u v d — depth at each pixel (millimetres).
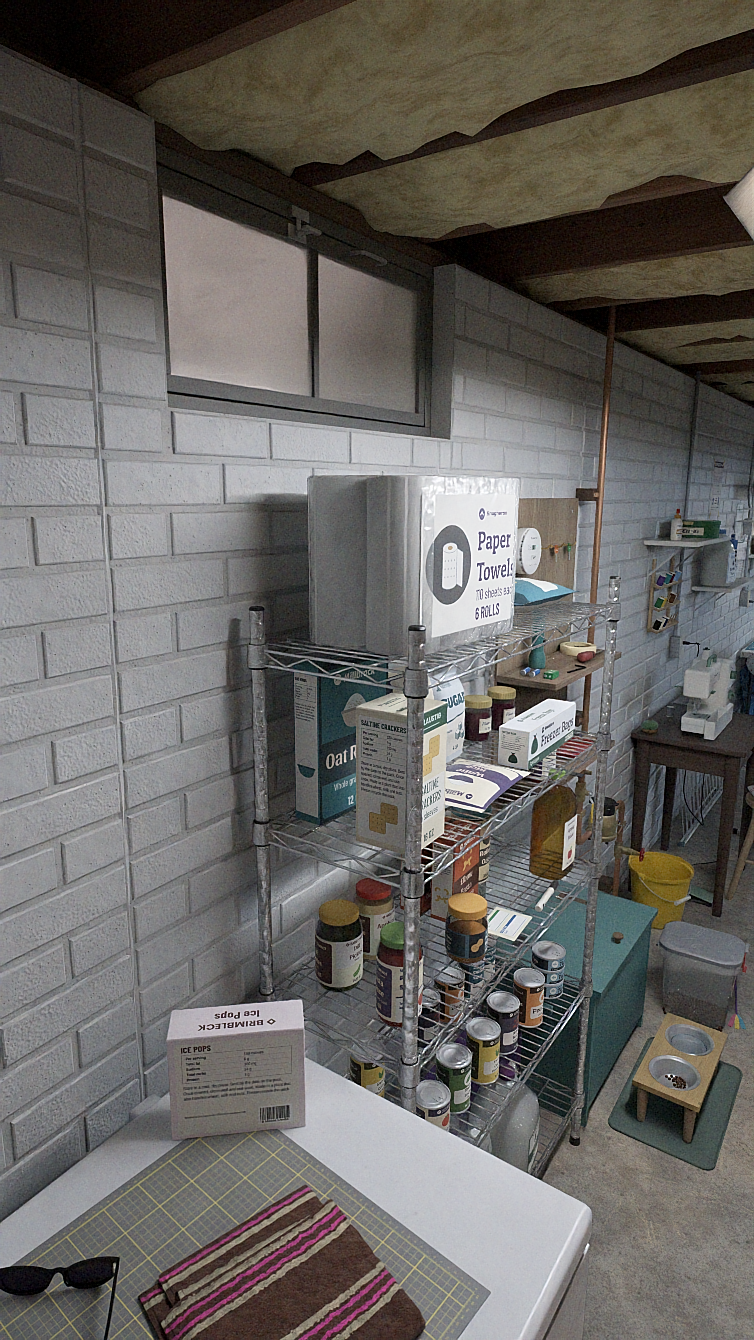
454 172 1356
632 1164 2107
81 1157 1225
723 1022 2646
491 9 916
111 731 1163
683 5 907
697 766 3289
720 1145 2161
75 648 1095
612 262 1906
